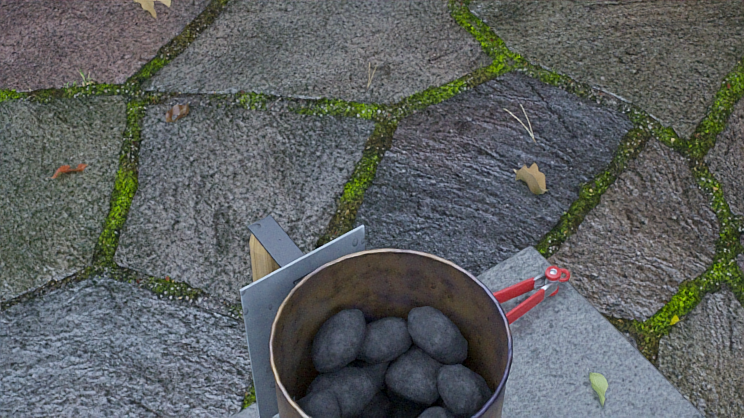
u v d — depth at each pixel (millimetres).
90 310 1712
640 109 2007
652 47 2127
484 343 875
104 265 1765
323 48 2111
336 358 853
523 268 1207
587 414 1089
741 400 1616
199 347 1671
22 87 2043
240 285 1749
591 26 2165
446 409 864
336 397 862
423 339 861
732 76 2072
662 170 1915
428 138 1959
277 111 2005
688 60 2105
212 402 1610
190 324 1698
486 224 1834
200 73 2065
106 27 2153
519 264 1210
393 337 878
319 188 1882
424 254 857
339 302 888
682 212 1853
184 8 2190
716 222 1837
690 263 1781
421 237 1814
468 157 1931
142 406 1602
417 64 2084
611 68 2085
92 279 1750
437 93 2028
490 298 832
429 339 857
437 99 2021
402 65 2081
